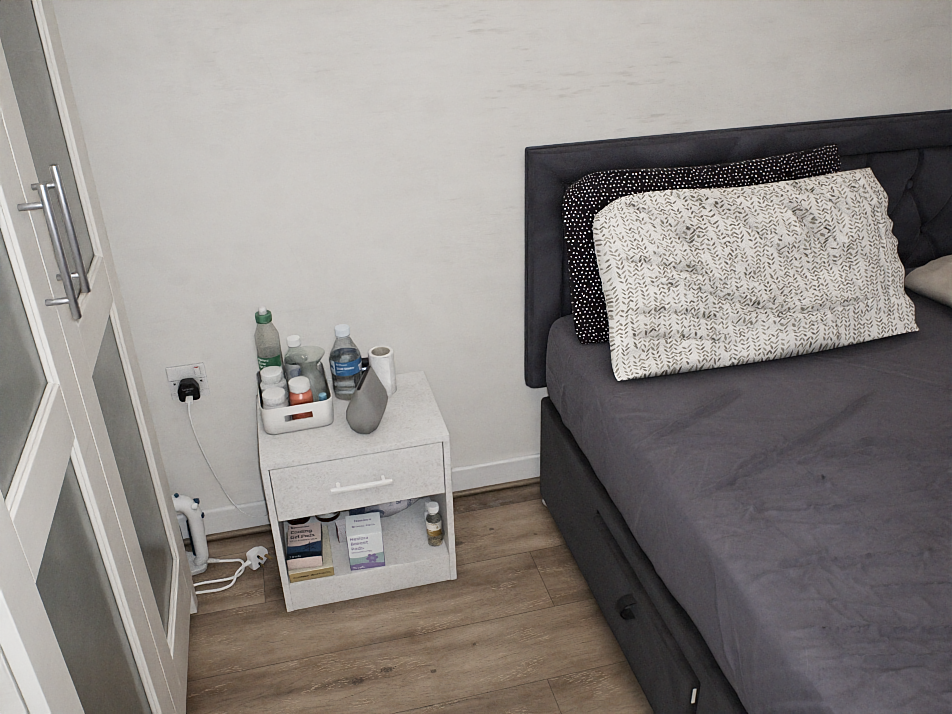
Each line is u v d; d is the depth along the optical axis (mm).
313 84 1758
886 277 1854
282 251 1907
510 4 1779
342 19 1713
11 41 1147
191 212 1817
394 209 1926
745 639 1239
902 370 1772
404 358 2110
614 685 1764
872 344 1869
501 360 2182
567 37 1841
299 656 1852
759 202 1796
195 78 1696
